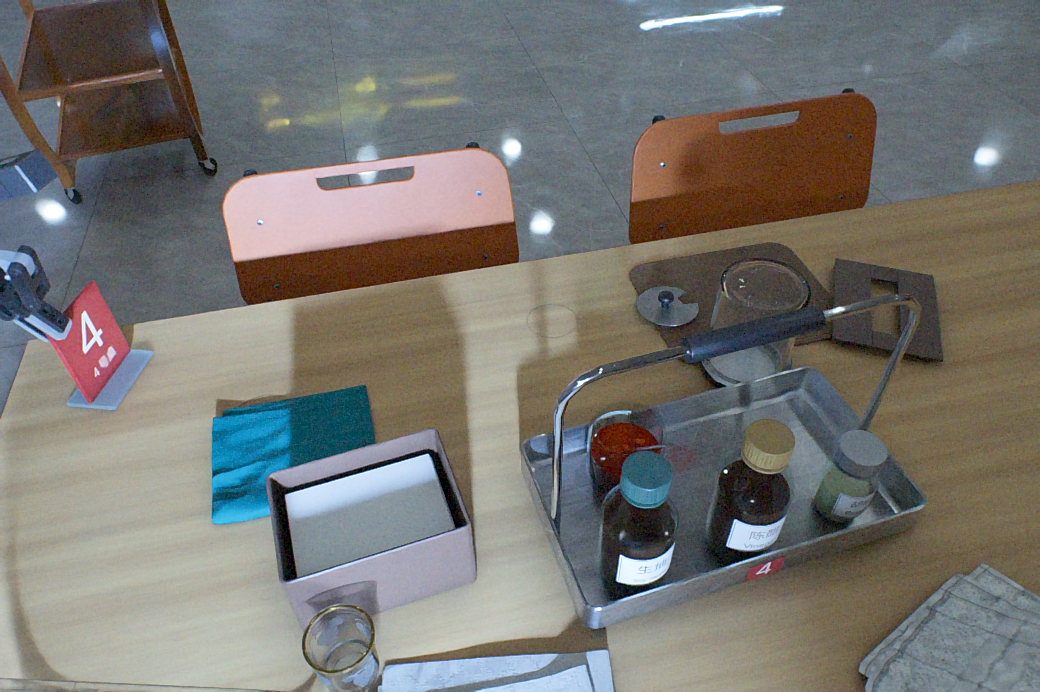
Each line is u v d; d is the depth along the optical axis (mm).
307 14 3572
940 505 630
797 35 3224
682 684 530
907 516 589
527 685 524
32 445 707
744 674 534
